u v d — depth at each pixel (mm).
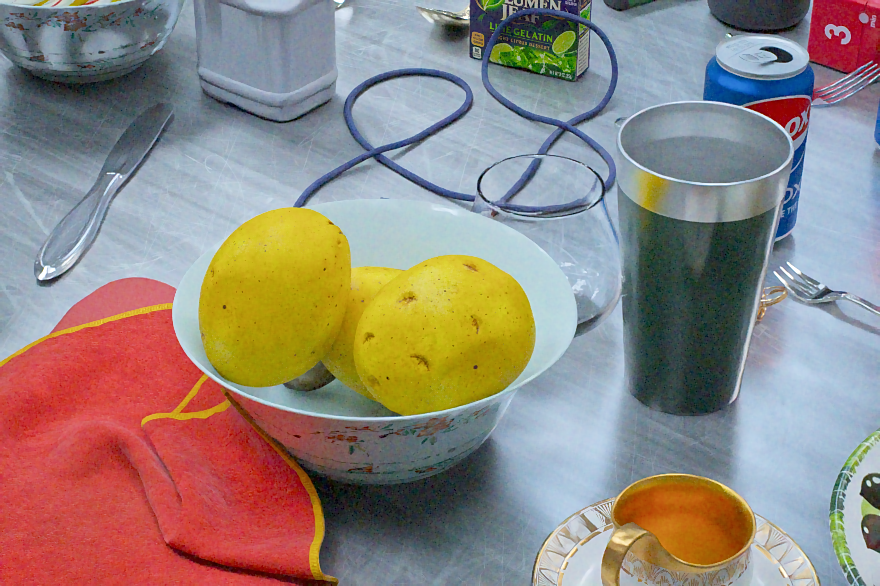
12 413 937
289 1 1188
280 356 849
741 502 805
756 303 931
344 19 1374
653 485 818
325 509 894
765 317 1037
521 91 1274
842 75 1297
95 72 1262
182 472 889
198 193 1154
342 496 902
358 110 1250
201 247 1099
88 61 1249
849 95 1257
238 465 908
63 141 1211
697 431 947
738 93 1037
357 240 982
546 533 879
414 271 843
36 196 1150
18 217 1128
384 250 982
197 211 1135
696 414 957
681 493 822
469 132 1223
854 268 1081
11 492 901
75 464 910
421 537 877
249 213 1133
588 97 1267
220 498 886
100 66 1257
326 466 875
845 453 932
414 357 824
